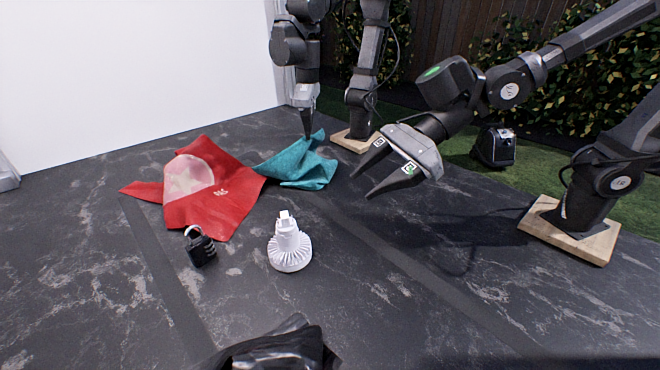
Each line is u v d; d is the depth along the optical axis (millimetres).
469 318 402
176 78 907
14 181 693
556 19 3204
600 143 469
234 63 1012
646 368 346
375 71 784
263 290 445
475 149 2532
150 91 873
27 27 656
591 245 492
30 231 568
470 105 423
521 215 589
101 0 720
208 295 439
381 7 710
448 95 414
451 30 4064
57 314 416
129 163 800
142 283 459
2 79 663
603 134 464
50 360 362
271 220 586
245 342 362
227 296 437
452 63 398
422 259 494
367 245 523
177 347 374
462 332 386
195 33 891
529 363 352
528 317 402
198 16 878
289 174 680
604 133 467
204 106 1003
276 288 448
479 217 585
